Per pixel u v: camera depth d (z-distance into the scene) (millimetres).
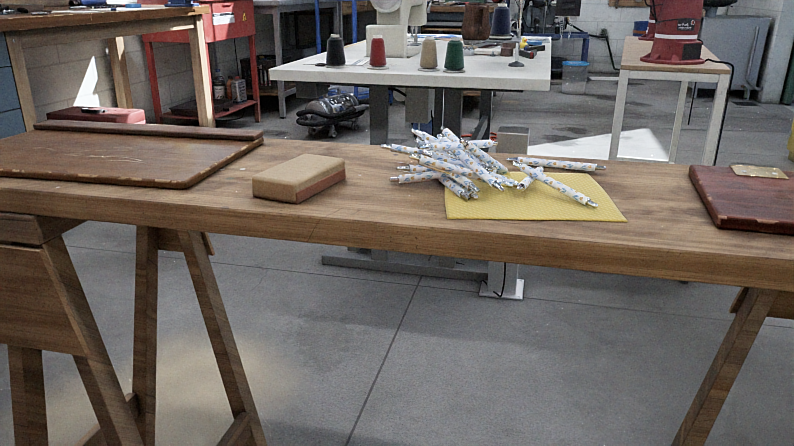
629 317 1994
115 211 743
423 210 700
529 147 4057
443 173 778
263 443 1261
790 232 630
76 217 761
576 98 5793
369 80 1922
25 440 938
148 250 1129
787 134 4429
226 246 2521
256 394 1615
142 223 740
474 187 727
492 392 1626
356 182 798
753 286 594
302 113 4120
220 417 1530
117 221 748
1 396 1605
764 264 584
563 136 4352
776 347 1831
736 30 5510
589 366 1738
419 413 1546
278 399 1596
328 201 728
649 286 2198
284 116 4891
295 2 4833
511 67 2041
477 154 740
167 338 1868
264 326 1935
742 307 928
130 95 3823
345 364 1743
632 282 2227
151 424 1315
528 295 2132
